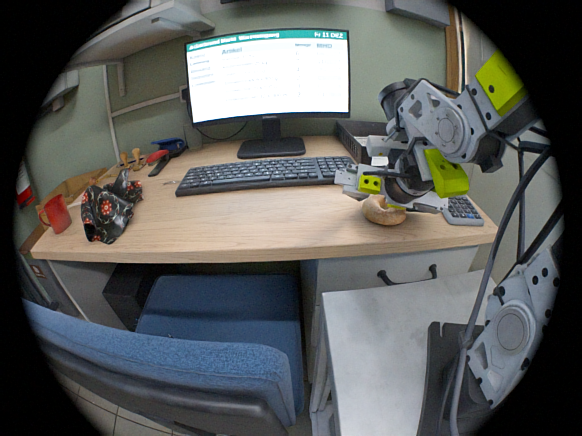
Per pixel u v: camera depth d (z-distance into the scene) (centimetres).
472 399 13.4
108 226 43.5
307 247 39.1
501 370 11.8
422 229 41.0
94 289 68.5
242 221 45.3
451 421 13.4
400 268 48.3
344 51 59.5
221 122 72.0
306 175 55.7
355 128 88.7
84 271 64.0
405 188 29.8
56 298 95.2
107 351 15.1
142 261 40.3
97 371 14.3
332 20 65.9
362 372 25.3
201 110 69.1
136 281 75.4
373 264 47.3
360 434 18.7
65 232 45.8
